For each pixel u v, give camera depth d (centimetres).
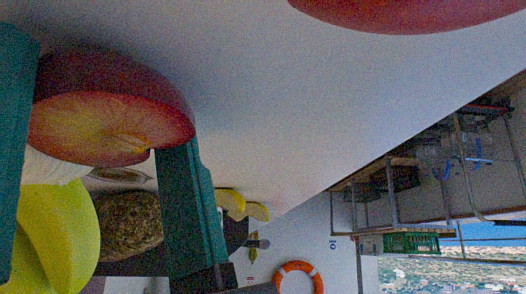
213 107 14.1
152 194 38.0
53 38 9.4
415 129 15.9
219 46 9.7
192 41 9.5
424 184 264.6
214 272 10.6
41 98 7.5
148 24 8.8
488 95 185.0
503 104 194.0
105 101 8.1
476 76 10.8
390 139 17.5
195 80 11.8
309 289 379.6
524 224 145.6
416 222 268.3
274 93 12.6
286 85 12.0
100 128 9.5
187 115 10.0
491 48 9.3
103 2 8.0
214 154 21.5
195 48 9.8
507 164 182.5
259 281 375.2
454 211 225.2
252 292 9.9
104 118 9.0
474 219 216.5
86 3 8.0
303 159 22.0
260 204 43.8
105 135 9.7
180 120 10.1
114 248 34.3
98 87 7.7
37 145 9.8
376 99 12.8
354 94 12.5
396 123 15.2
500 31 8.5
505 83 171.1
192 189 12.0
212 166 24.8
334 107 13.7
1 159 6.1
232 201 32.5
